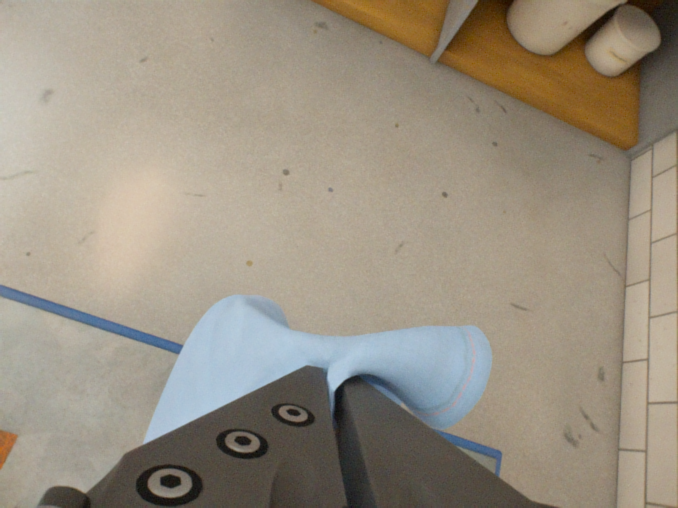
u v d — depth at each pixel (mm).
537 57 1566
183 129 1182
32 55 1131
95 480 384
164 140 1159
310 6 1423
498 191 1408
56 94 1118
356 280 1189
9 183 1028
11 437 377
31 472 374
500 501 77
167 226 1096
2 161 1038
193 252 1095
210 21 1305
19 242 997
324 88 1344
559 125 1569
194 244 1101
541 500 1148
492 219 1369
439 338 129
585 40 1666
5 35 1127
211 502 60
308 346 122
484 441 1153
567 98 1546
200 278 1081
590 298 1382
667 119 1491
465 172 1395
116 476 61
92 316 425
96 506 55
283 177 1220
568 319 1336
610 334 1362
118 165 1108
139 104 1170
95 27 1200
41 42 1147
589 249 1439
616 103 1608
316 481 71
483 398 1188
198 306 1060
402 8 1459
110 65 1180
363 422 93
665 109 1516
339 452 102
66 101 1120
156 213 1098
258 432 80
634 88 1661
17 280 974
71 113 1114
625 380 1309
